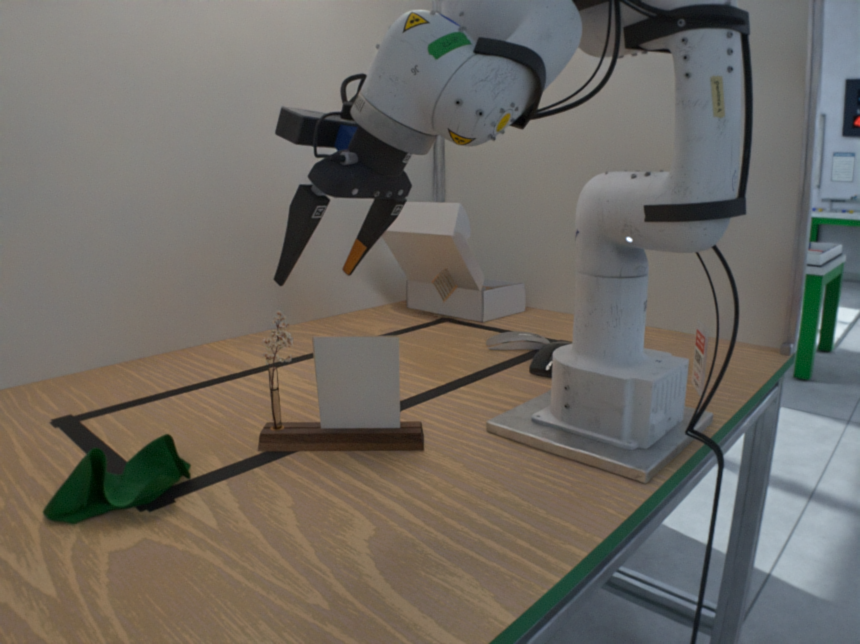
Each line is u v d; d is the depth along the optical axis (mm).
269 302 1194
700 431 686
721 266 1073
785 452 2314
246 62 1076
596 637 1394
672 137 1091
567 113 1229
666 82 1079
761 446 1022
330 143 546
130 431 716
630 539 576
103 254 947
